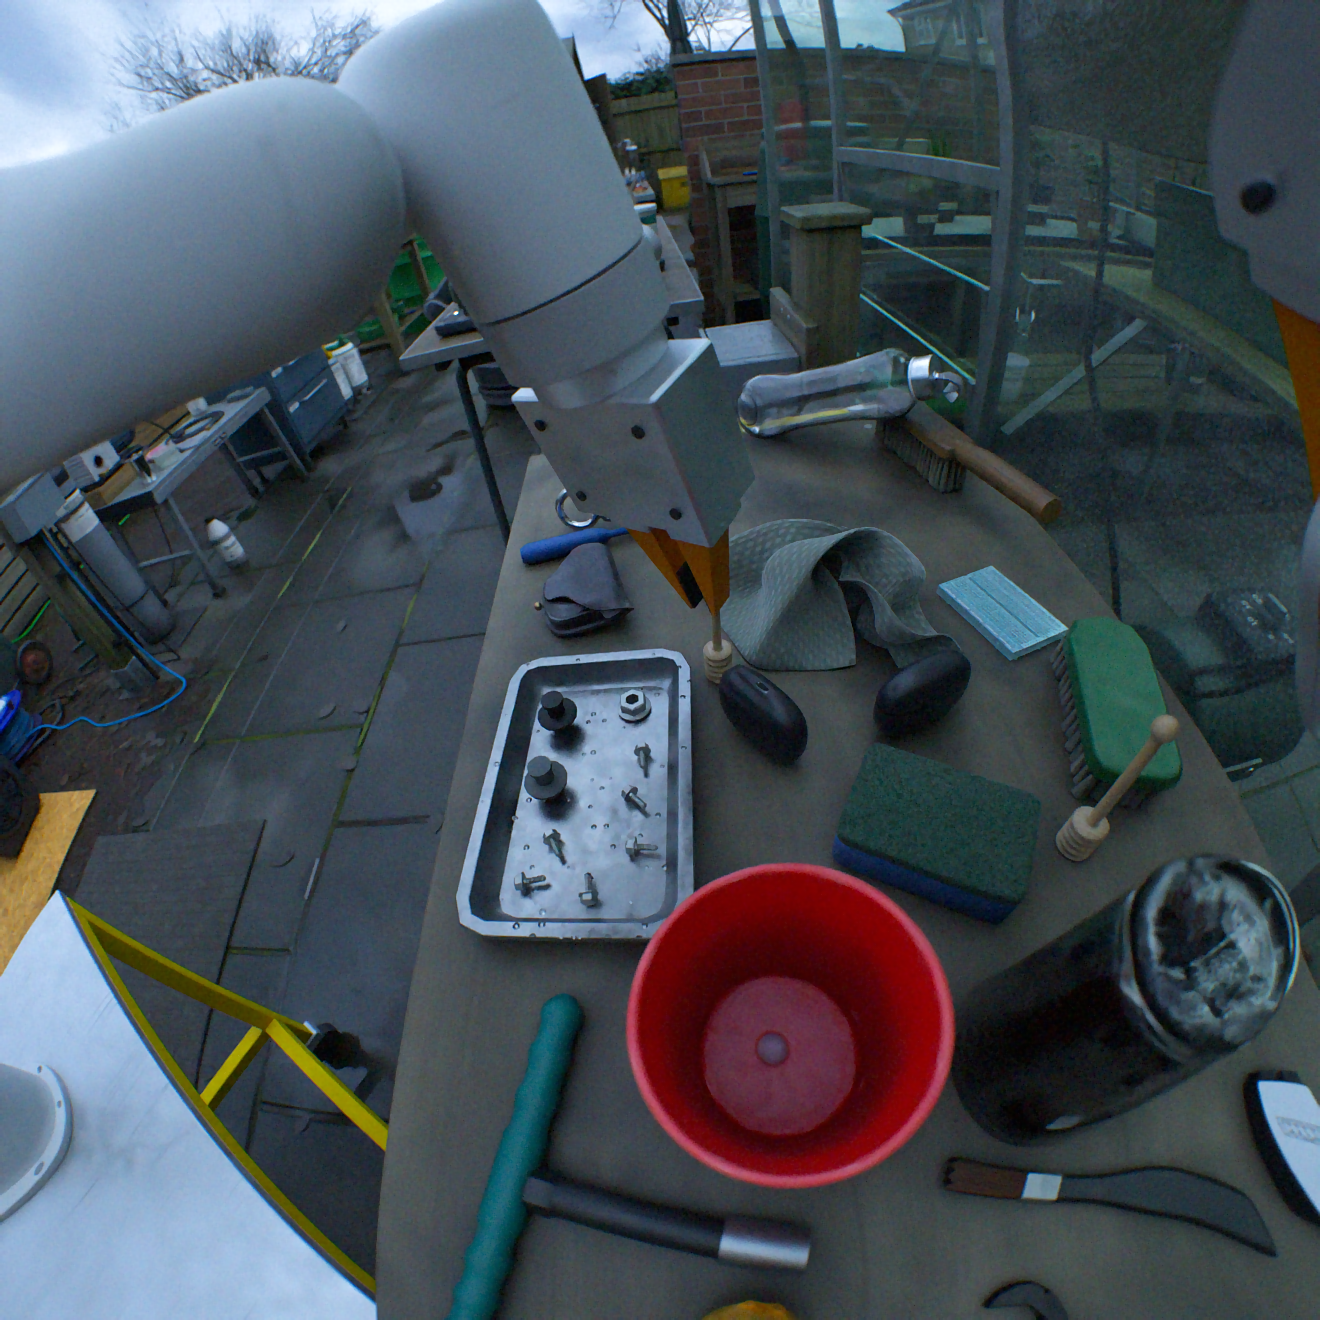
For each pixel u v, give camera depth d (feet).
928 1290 0.528
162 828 4.470
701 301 3.305
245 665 5.875
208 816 4.496
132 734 5.422
